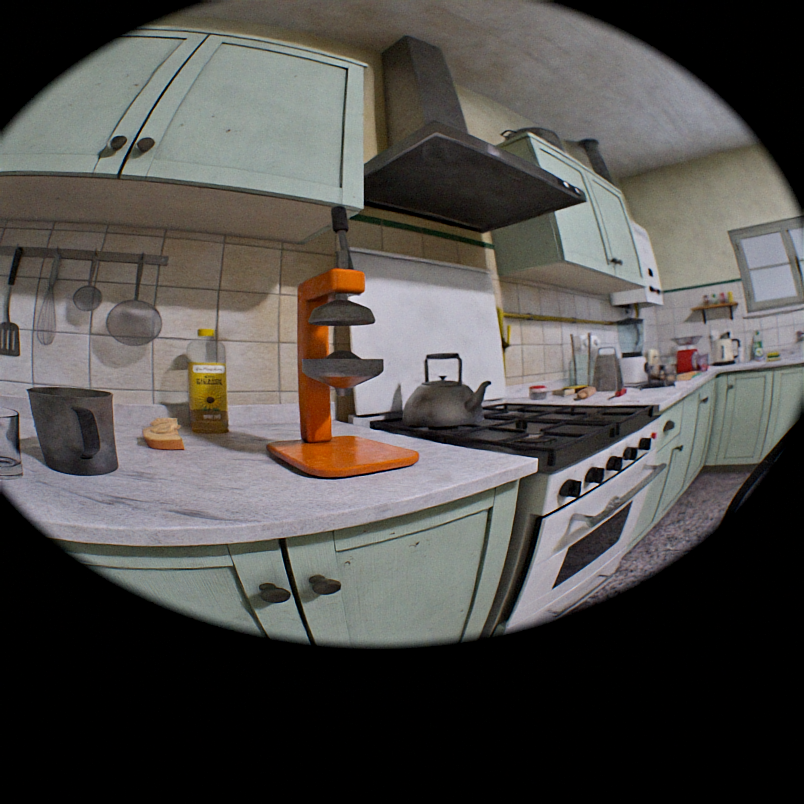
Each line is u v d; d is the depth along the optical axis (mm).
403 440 704
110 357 732
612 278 1479
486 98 1826
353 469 451
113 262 767
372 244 1169
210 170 629
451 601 411
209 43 638
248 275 950
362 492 391
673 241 2381
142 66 548
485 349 1248
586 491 554
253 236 950
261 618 255
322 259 1070
